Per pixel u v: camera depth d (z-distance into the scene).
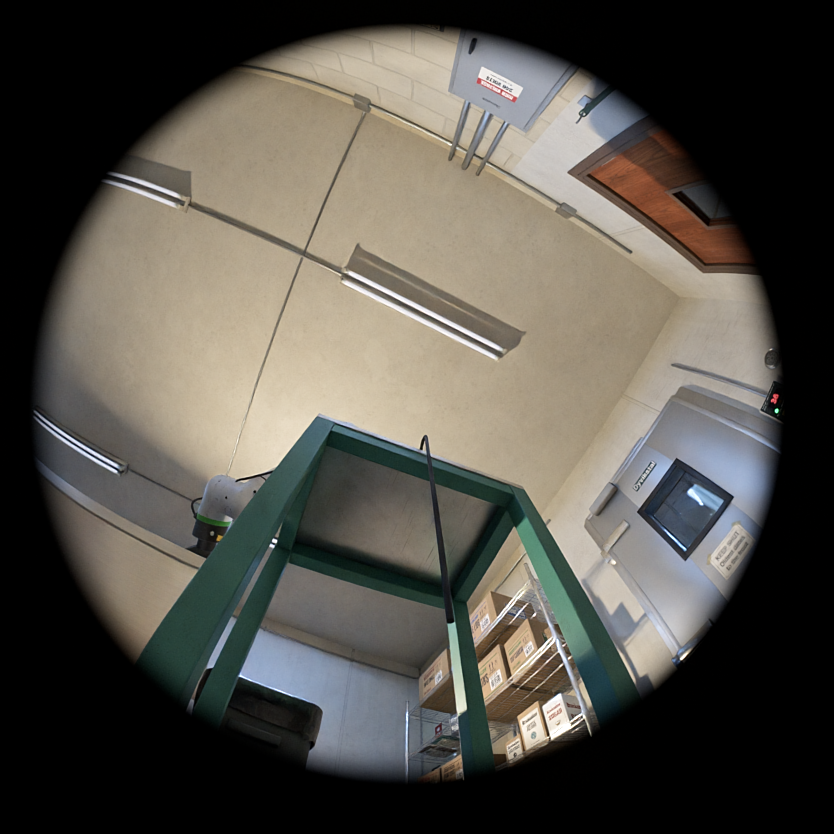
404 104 1.611
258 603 0.549
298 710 0.646
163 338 2.286
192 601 0.229
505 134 1.485
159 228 2.054
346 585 2.957
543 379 2.368
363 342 2.295
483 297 2.201
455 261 2.134
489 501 0.648
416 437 2.509
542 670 1.569
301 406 2.439
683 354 1.974
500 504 0.650
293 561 0.697
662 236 1.576
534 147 1.474
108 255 2.095
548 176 1.670
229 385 2.393
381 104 1.705
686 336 1.998
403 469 0.628
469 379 2.371
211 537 0.907
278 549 0.680
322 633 3.168
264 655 2.763
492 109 1.161
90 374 2.367
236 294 2.198
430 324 2.168
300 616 3.096
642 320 2.231
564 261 2.124
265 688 0.656
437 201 2.024
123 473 2.570
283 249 2.113
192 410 2.453
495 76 0.958
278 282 2.176
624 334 2.263
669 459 1.681
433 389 2.395
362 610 3.055
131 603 0.787
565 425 2.474
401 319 2.247
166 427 2.498
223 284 2.177
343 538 0.720
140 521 2.787
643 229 1.647
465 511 0.697
